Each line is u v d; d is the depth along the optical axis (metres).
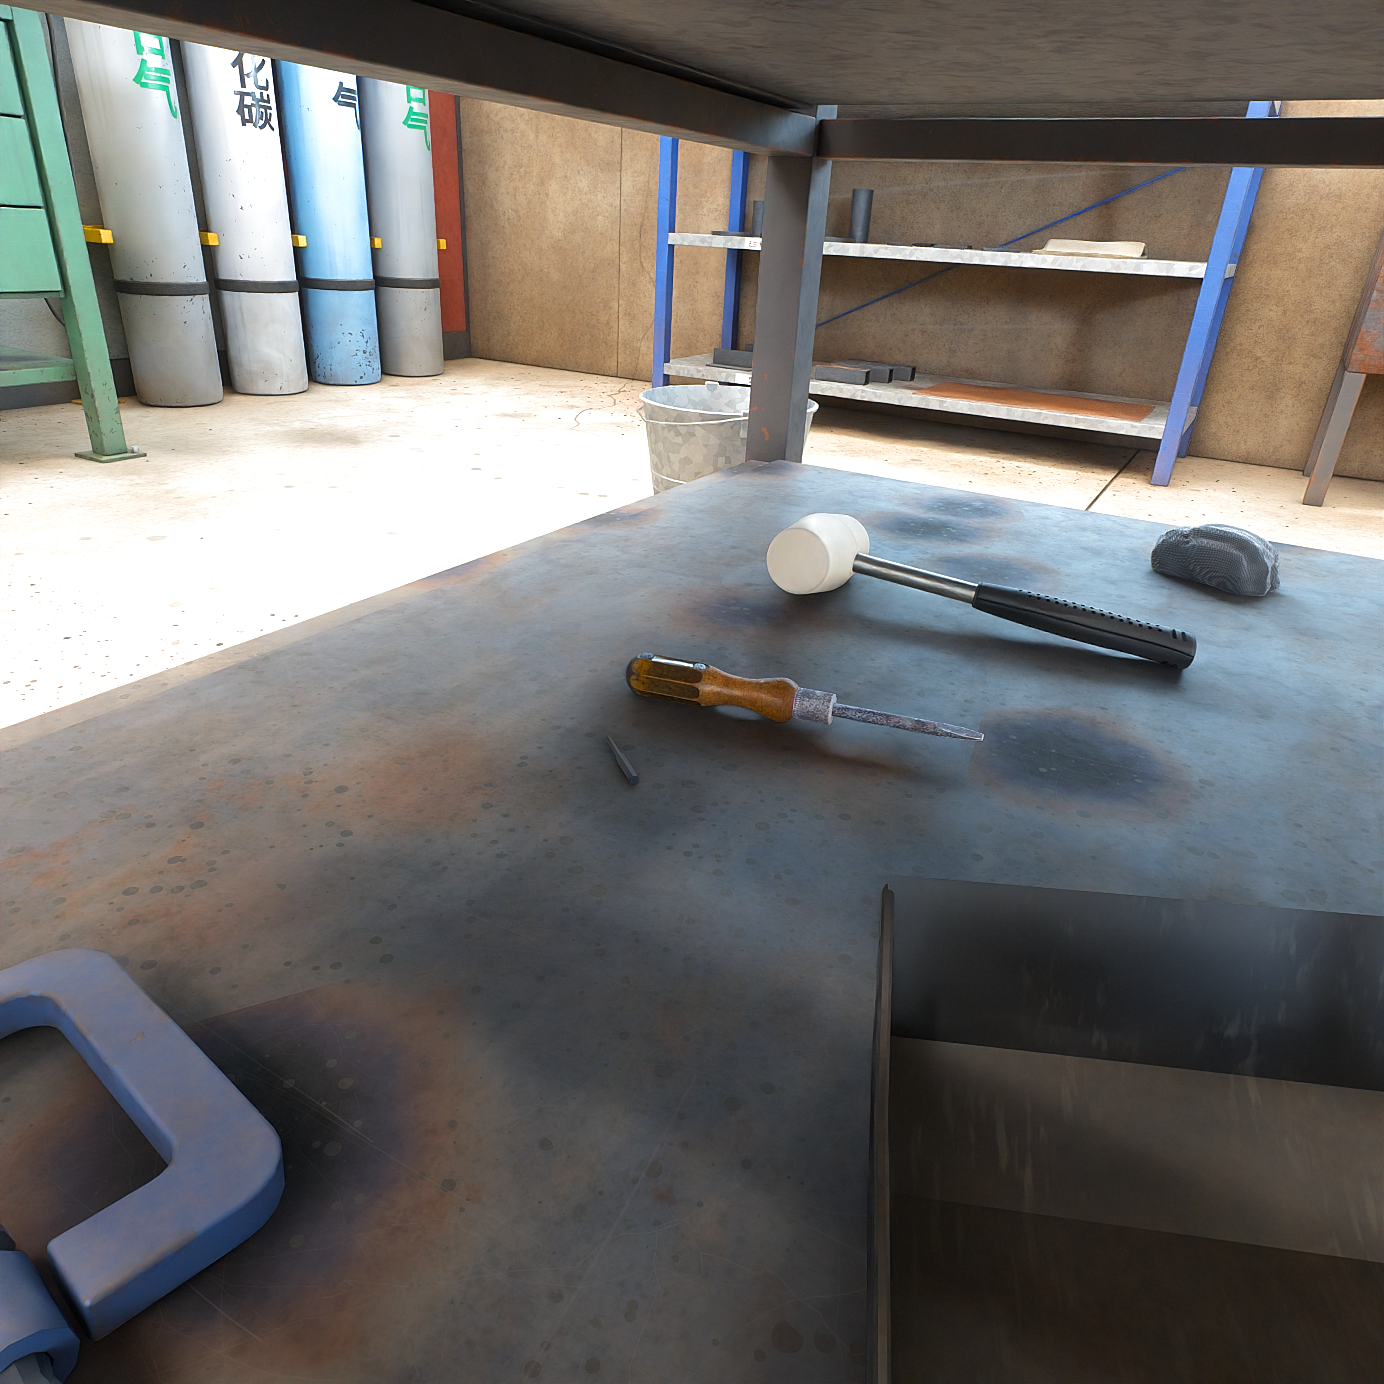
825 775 0.548
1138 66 0.760
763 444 1.306
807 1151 0.323
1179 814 0.529
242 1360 0.257
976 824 0.509
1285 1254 0.285
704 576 0.850
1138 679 0.693
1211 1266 0.282
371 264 3.105
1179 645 0.700
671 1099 0.339
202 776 0.514
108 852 0.451
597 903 0.435
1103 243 2.531
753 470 1.235
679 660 0.618
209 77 2.556
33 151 1.867
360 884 0.438
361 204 2.989
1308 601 0.870
